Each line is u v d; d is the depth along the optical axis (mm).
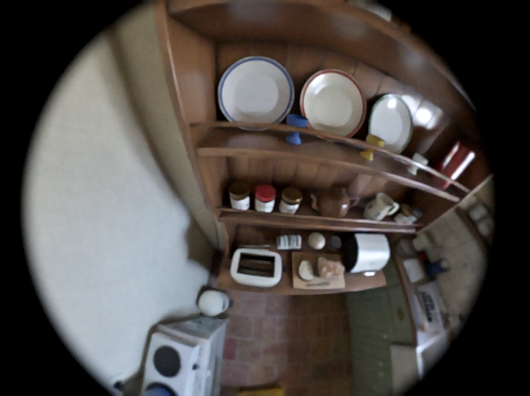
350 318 998
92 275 218
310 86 257
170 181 623
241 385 669
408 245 734
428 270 572
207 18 93
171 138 447
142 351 318
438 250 574
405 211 424
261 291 624
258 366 805
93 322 176
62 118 107
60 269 130
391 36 60
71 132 140
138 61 206
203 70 198
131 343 283
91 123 185
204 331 701
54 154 113
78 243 190
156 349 333
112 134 261
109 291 265
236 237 827
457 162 184
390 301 641
